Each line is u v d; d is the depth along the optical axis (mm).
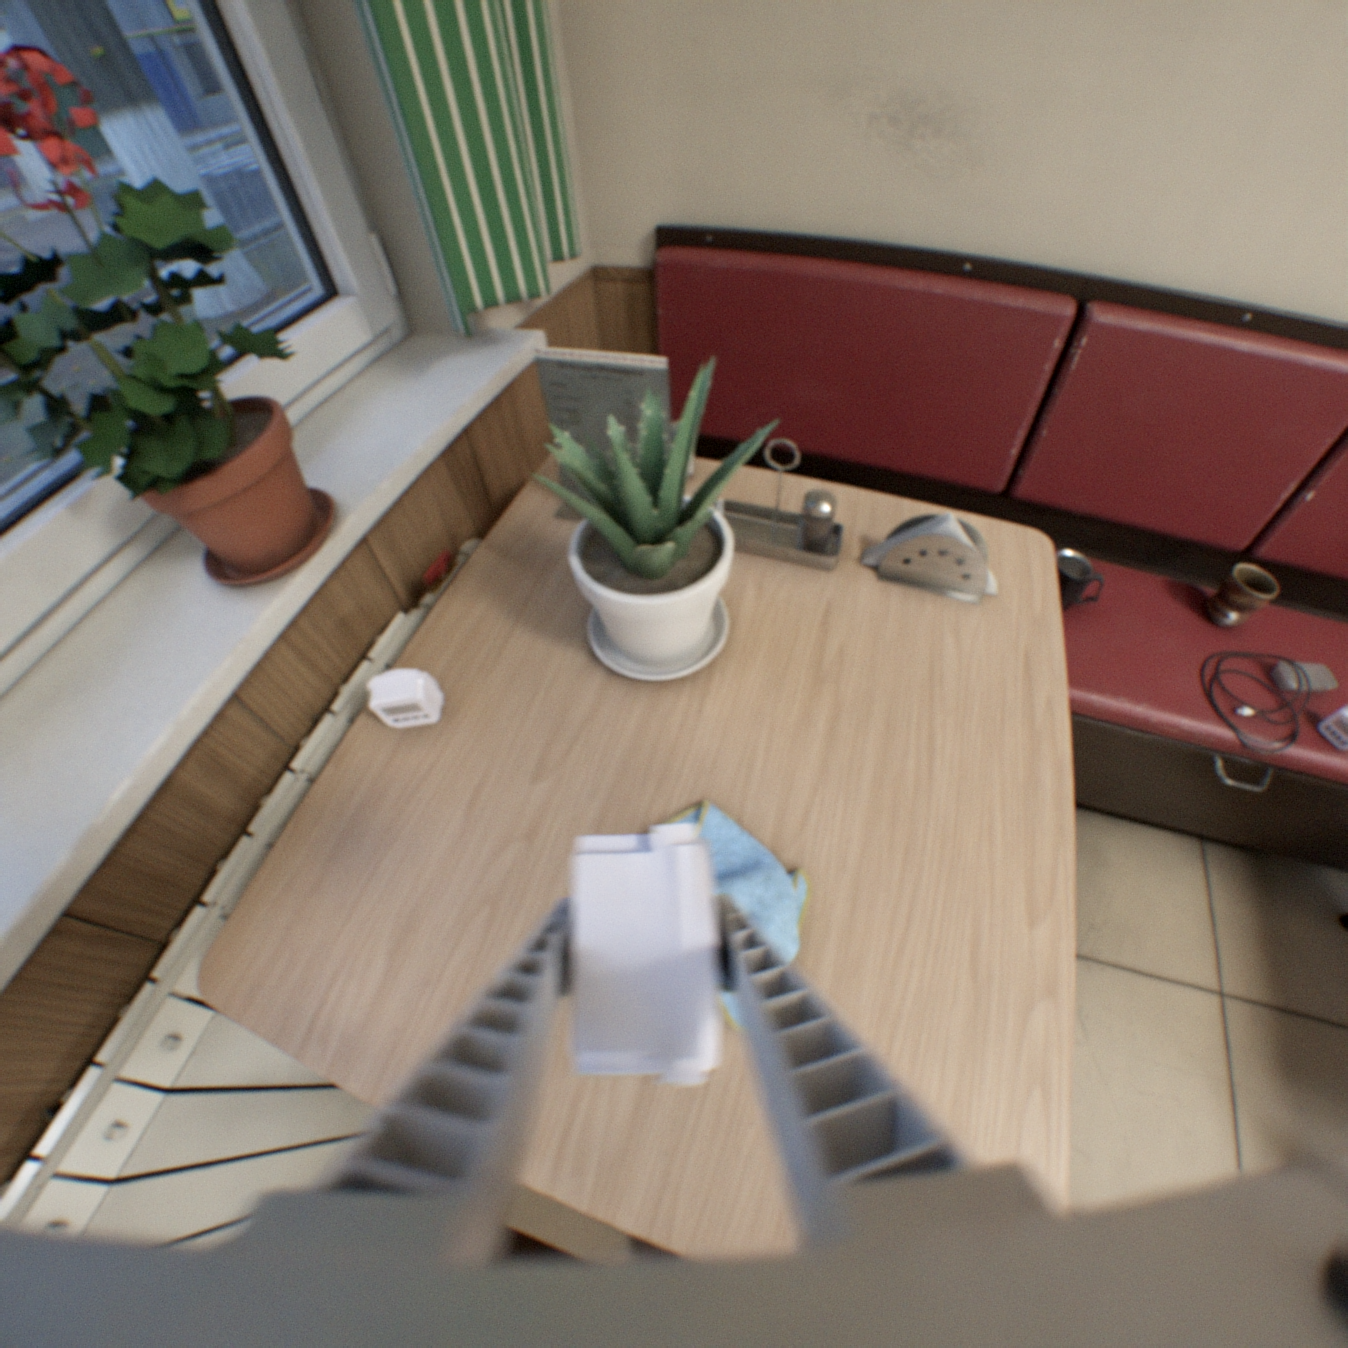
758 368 1033
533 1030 88
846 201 828
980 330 848
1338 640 891
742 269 908
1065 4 567
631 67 767
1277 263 674
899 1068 377
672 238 940
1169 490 907
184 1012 468
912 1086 369
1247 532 900
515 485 1019
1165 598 968
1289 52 523
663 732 550
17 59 268
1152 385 804
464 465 863
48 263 347
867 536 691
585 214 972
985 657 580
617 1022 117
